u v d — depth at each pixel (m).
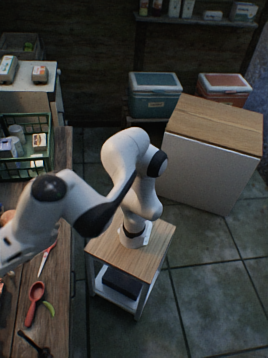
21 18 2.314
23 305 1.050
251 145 2.028
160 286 2.018
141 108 2.625
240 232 2.425
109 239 1.449
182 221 2.442
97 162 2.847
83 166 2.786
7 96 1.712
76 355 1.672
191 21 2.363
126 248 1.423
